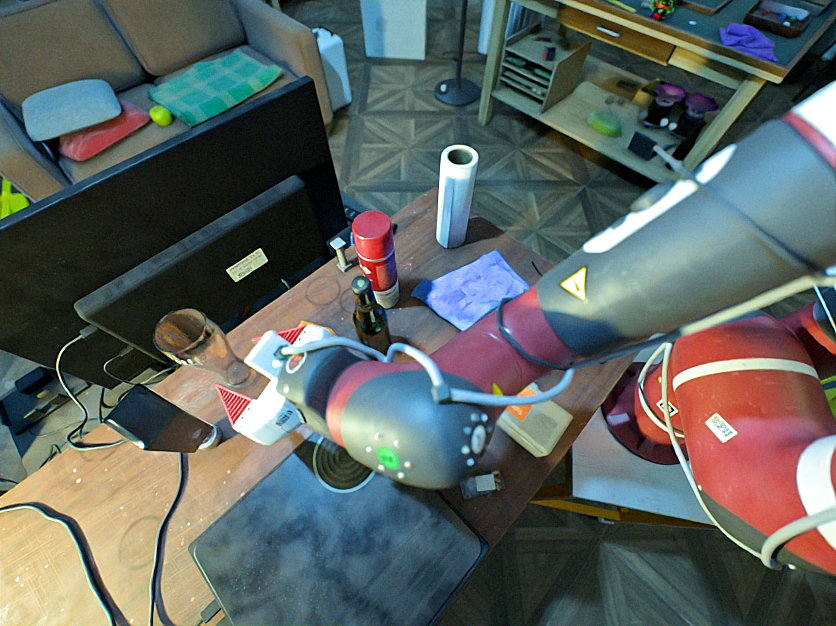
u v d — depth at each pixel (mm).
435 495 519
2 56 1353
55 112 1317
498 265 787
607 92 2073
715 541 1156
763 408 357
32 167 1240
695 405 408
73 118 1328
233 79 1701
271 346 338
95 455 592
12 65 1379
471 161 638
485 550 489
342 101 2292
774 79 1182
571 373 328
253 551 483
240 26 1848
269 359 336
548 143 2176
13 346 611
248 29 1851
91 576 507
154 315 726
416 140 2183
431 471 243
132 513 551
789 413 347
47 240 550
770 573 1114
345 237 1143
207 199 699
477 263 788
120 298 650
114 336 697
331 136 2198
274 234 823
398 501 515
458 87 2394
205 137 623
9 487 1222
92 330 666
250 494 518
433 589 464
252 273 851
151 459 590
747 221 193
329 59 2053
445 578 470
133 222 626
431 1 3175
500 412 303
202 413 628
